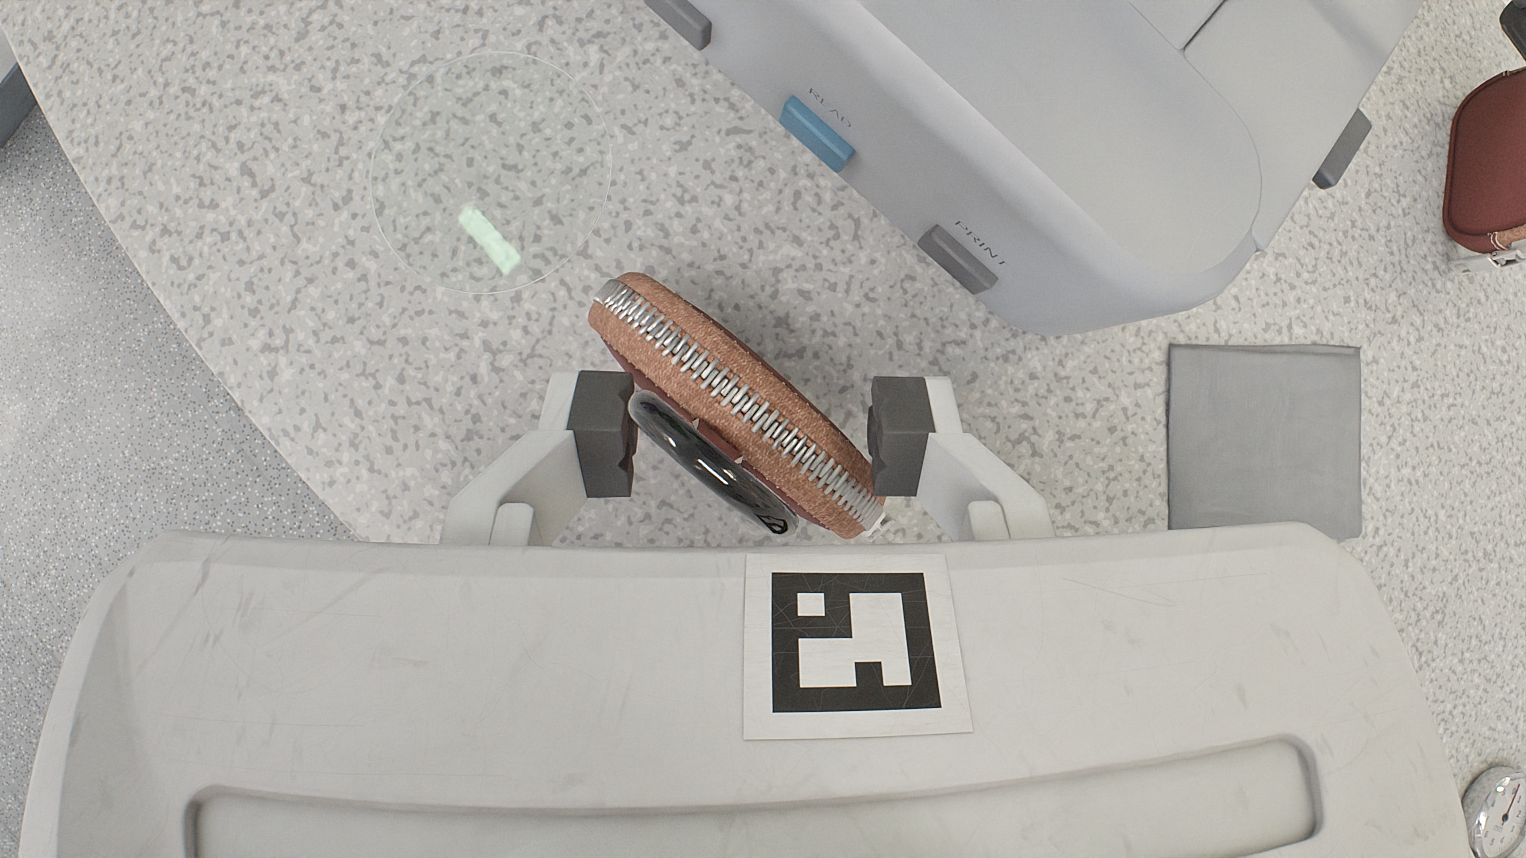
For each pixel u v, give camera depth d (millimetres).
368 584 91
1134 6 195
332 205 188
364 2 191
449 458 199
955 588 118
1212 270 199
